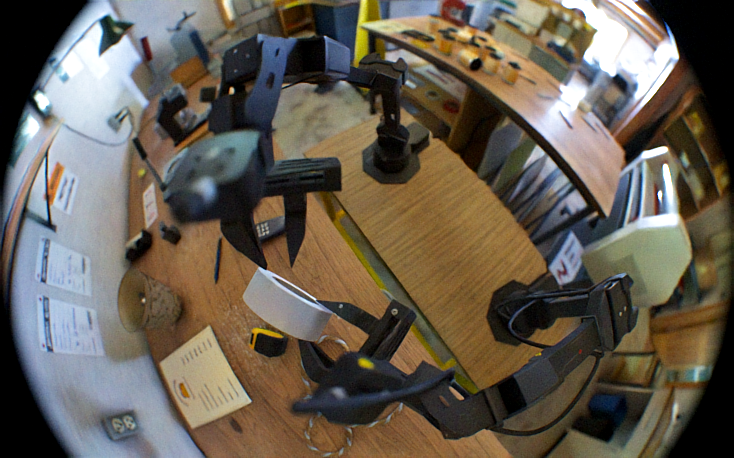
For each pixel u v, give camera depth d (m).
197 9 0.911
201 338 0.434
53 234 0.165
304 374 0.415
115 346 0.294
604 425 0.581
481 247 0.668
